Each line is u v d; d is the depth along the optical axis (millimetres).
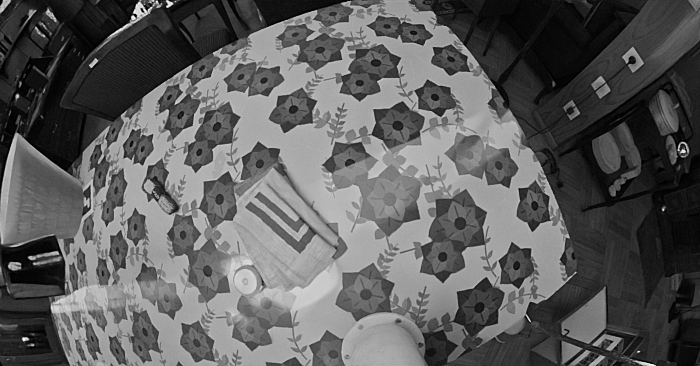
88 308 300
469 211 364
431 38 450
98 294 314
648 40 340
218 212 366
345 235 358
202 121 408
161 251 348
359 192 373
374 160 385
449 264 345
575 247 1070
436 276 341
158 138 403
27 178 155
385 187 374
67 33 839
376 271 345
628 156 937
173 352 300
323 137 395
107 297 315
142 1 713
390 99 411
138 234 354
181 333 312
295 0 1014
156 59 434
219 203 370
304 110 408
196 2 741
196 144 397
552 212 361
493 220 360
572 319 727
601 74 675
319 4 1100
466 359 954
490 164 382
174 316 319
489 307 326
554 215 359
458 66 432
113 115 489
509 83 1325
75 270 322
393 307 331
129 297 321
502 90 1277
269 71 431
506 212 363
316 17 469
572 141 1232
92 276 324
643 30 340
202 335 314
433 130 397
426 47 443
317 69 429
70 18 938
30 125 520
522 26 1072
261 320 325
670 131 436
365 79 422
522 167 381
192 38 1358
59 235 276
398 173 379
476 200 368
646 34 335
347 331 323
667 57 281
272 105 412
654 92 581
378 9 474
